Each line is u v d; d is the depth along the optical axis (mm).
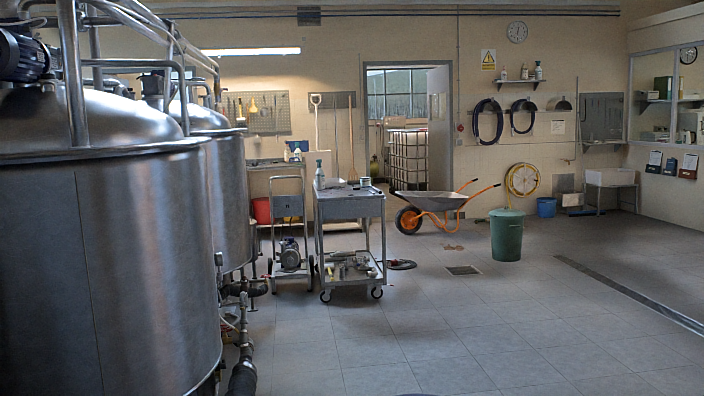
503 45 6717
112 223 1542
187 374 1817
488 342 3217
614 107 7017
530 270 4640
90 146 1453
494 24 6658
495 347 3144
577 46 6851
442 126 7255
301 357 3109
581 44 6854
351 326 3548
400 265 4952
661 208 6463
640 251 5101
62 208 1449
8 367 1447
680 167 6093
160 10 6103
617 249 5210
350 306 3926
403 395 2549
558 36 6795
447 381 2764
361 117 6600
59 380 1499
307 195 6695
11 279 1415
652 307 3659
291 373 2915
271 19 6288
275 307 3958
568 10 6709
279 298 4155
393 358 3055
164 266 1702
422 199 5961
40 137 1472
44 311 1458
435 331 3414
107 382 1575
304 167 6090
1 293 1413
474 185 6971
